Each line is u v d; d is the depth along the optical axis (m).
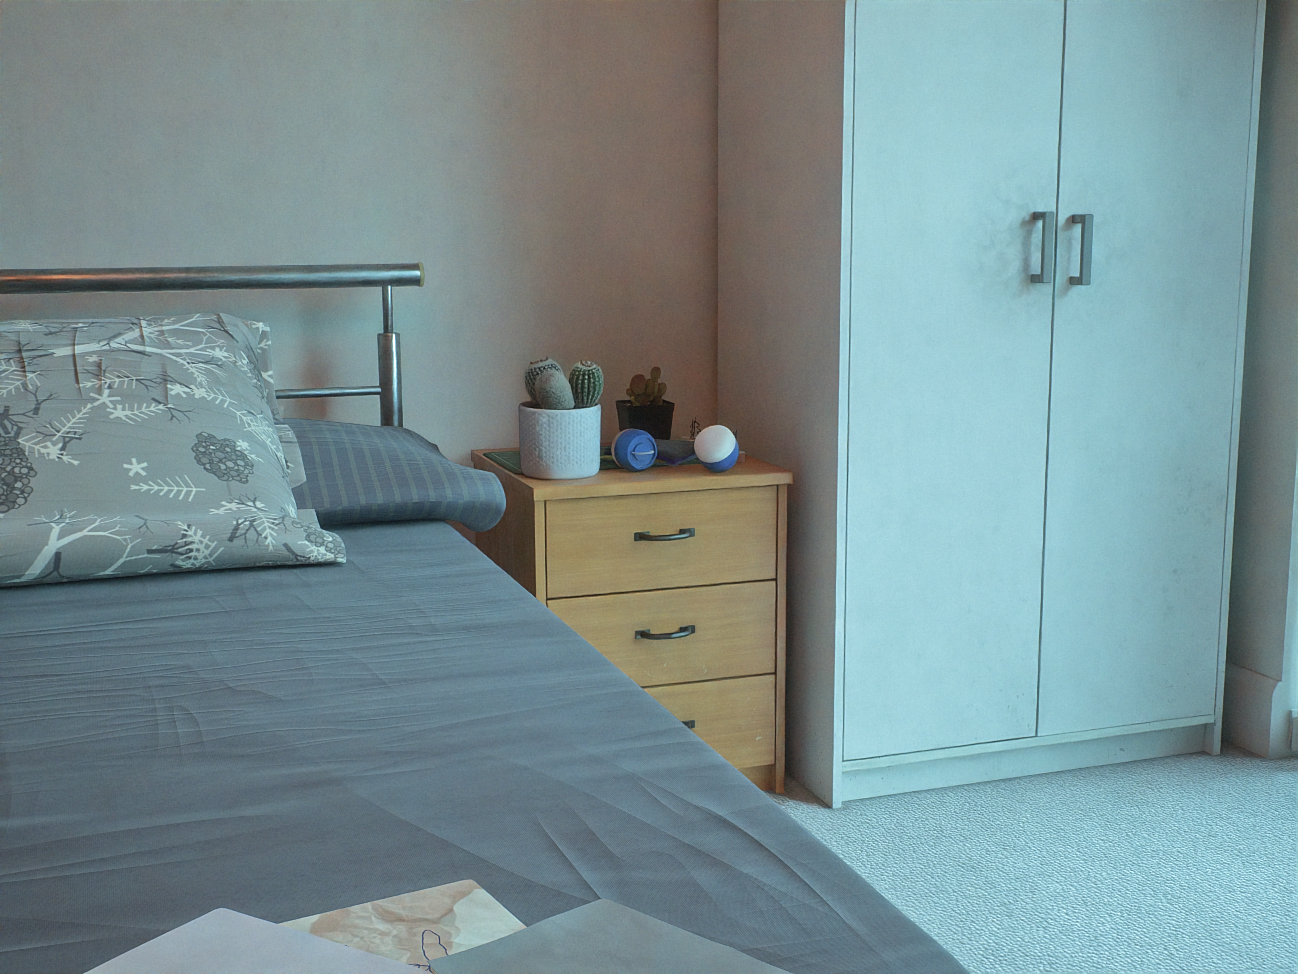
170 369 2.140
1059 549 2.626
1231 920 2.155
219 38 2.567
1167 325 2.624
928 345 2.481
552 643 1.594
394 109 2.678
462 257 2.757
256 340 2.372
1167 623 2.724
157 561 1.868
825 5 2.403
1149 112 2.546
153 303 2.600
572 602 2.451
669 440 2.674
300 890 1.019
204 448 2.032
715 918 0.975
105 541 1.839
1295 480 2.702
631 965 0.914
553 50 2.751
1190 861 2.349
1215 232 2.625
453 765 1.247
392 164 2.691
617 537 2.459
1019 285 2.518
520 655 1.555
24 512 1.873
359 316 2.715
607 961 0.919
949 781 2.657
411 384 2.764
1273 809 2.551
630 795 1.181
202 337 2.247
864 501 2.489
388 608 1.744
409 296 2.738
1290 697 2.777
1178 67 2.550
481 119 2.729
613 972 0.906
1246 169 2.629
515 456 2.685
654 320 2.894
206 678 1.486
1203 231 2.617
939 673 2.587
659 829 1.116
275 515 1.948
